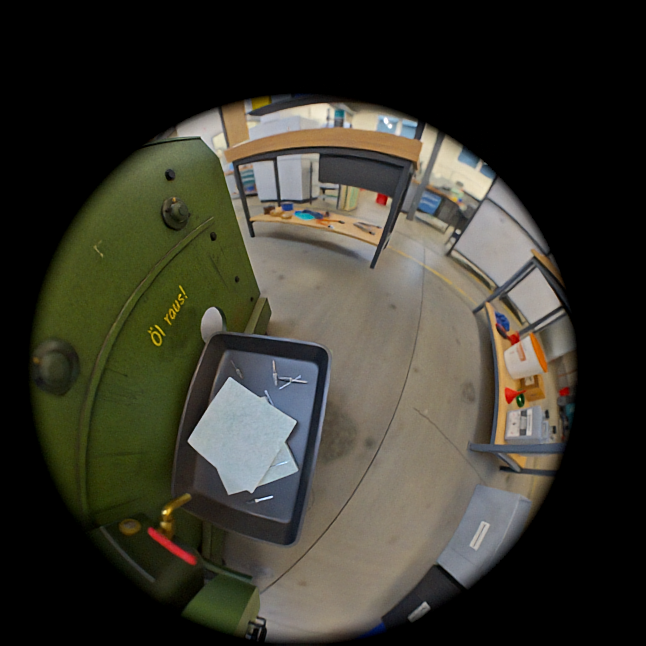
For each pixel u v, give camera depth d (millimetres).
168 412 263
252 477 266
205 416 302
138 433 178
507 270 701
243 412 316
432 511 438
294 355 395
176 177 92
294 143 317
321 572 360
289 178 1371
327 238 1201
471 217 624
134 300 144
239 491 276
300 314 844
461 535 287
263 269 1016
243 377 385
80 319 65
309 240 1182
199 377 335
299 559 402
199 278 286
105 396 117
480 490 384
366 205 1933
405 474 538
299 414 360
